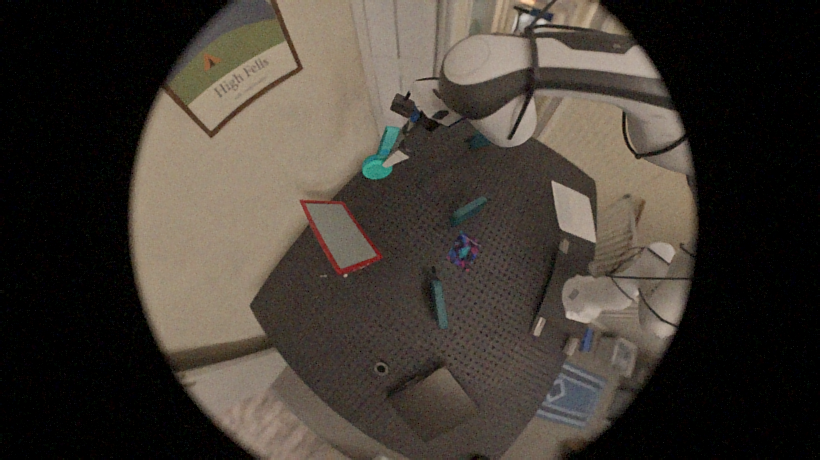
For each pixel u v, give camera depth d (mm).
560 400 686
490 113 134
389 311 499
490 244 585
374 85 632
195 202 259
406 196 681
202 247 315
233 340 518
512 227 614
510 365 395
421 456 250
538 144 834
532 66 79
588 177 732
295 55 297
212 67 144
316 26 279
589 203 651
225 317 456
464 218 581
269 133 398
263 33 187
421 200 671
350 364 418
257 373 581
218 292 407
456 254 574
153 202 138
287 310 487
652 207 602
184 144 176
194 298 299
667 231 535
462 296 513
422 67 1056
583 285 379
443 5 572
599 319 911
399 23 781
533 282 514
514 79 94
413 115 279
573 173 740
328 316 488
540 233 594
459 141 822
